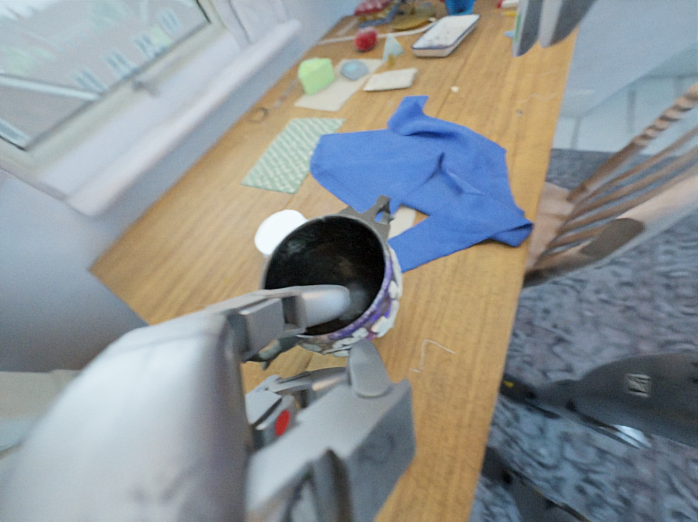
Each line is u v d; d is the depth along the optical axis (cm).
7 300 44.5
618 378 31.7
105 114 52.8
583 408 41.6
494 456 67.4
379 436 6.6
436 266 29.1
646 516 57.5
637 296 79.9
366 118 50.0
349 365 10.2
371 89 54.5
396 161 38.8
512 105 40.1
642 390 28.0
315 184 43.4
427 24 65.8
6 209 41.5
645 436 40.4
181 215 50.0
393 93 52.2
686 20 88.7
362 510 6.0
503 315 24.4
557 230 53.6
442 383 22.9
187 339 6.7
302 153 49.6
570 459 65.4
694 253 81.8
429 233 31.5
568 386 48.2
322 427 6.5
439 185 34.9
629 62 103.5
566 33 7.6
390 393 7.7
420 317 26.5
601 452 64.6
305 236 20.8
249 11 69.1
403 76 52.6
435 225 31.5
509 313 24.4
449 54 54.3
